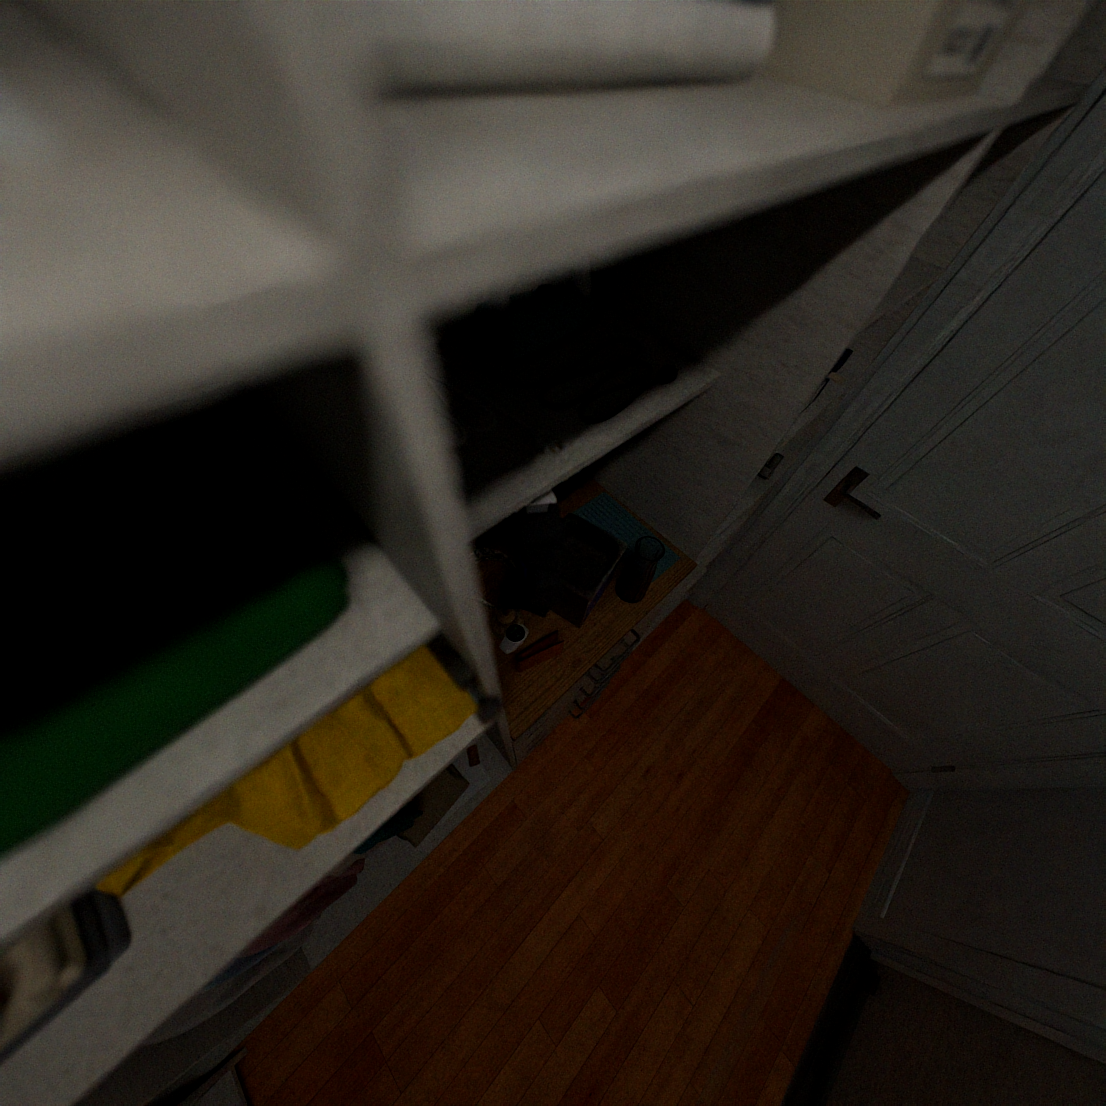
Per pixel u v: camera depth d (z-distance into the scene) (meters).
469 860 1.408
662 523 1.128
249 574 0.314
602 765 1.608
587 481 1.250
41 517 0.361
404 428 0.136
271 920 0.467
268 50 0.067
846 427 1.080
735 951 1.335
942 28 0.276
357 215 0.089
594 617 0.996
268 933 0.738
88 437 0.453
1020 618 1.040
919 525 1.096
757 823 1.543
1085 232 0.668
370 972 1.238
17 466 0.423
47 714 0.253
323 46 0.070
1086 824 1.078
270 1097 1.092
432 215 0.112
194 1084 1.043
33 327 0.070
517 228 0.117
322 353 0.151
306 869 0.495
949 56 0.305
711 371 0.760
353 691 0.338
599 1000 1.246
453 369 0.695
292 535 0.344
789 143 0.200
